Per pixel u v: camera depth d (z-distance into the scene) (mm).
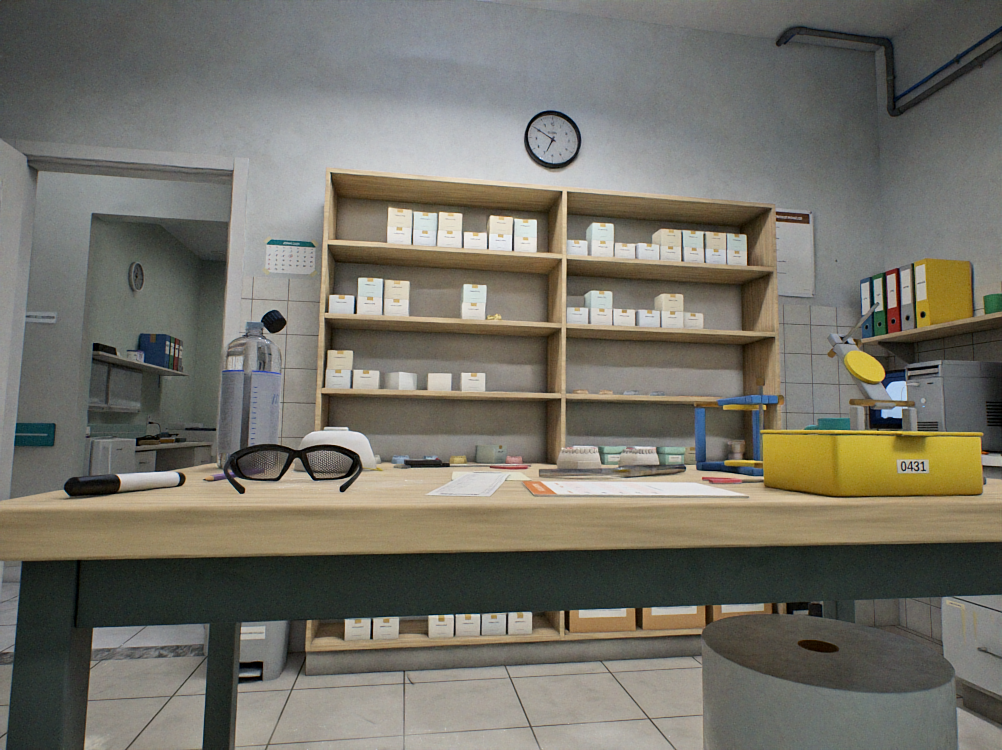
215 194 4148
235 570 521
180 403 7235
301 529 500
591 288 2979
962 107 2857
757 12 3102
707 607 2703
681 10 3095
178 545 483
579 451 1025
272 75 2840
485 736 1927
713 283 3082
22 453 3815
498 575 558
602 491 626
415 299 2830
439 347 2829
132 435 5906
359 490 630
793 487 680
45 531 469
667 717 2073
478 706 2136
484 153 2978
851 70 3374
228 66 2810
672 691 2282
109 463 4124
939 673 800
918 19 3123
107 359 5121
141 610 506
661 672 2461
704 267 2787
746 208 2884
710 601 589
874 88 3389
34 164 2673
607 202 2832
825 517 579
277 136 2819
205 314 7787
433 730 1961
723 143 3201
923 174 3064
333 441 889
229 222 2749
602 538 541
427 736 1923
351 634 2430
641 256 2760
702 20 3168
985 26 2754
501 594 556
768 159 3238
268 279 2748
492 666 2500
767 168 3232
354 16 2930
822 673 794
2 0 2672
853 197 3304
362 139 2884
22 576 490
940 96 2979
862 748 733
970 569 639
